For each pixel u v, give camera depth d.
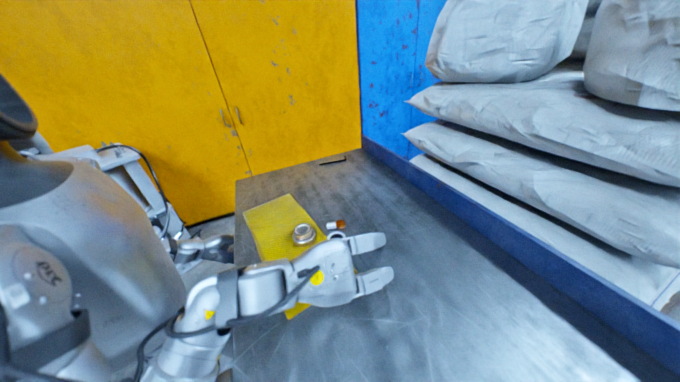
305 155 1.974
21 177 0.225
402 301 0.365
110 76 1.278
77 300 0.235
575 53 0.731
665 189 0.378
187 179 1.702
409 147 2.381
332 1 1.505
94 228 0.239
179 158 1.613
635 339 0.282
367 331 0.332
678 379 0.254
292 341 0.331
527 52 0.519
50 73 1.185
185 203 1.782
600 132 0.387
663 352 0.261
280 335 0.340
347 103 1.889
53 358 0.166
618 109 0.385
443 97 0.690
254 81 1.559
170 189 1.690
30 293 0.163
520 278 0.377
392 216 0.543
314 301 0.273
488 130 0.584
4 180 0.216
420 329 0.327
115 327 0.272
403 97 2.063
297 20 1.483
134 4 1.181
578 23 0.569
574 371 0.270
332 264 0.290
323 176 0.748
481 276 0.387
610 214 0.400
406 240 0.474
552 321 0.318
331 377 0.290
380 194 0.626
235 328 0.356
